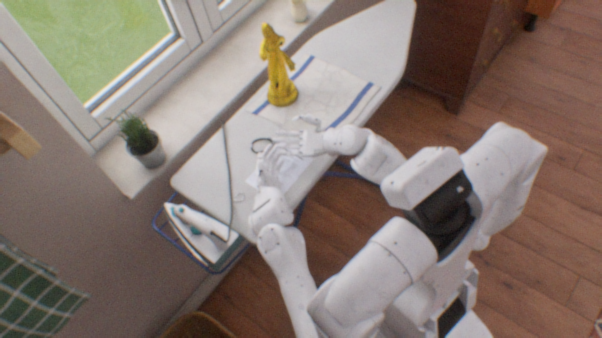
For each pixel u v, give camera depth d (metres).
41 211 1.096
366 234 2.124
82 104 1.283
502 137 0.808
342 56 1.542
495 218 0.956
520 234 2.039
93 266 1.343
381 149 1.068
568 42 2.632
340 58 1.538
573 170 2.184
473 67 2.144
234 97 1.469
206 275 1.967
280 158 1.339
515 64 2.588
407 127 2.434
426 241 0.717
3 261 0.610
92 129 1.349
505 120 2.386
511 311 1.865
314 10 1.657
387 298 0.698
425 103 2.509
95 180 1.187
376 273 0.695
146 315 1.722
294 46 1.658
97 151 1.401
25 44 1.075
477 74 2.320
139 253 1.496
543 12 2.533
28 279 0.664
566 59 2.565
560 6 2.801
